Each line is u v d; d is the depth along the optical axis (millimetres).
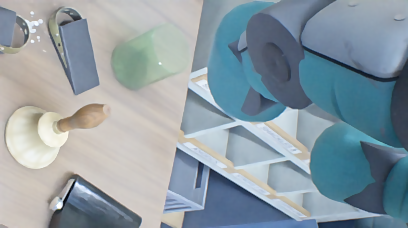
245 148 1282
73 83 739
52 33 736
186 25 923
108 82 787
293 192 1323
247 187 1366
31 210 664
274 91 115
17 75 699
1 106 675
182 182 1801
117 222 705
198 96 1230
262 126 1065
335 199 164
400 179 144
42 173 686
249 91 129
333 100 93
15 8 723
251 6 134
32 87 709
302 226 1551
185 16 928
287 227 1596
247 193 1687
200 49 983
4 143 665
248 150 1270
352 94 86
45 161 679
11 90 689
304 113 1173
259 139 1256
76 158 722
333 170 157
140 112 810
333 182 158
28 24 729
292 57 102
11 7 719
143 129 806
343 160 155
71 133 727
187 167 1814
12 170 662
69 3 780
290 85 107
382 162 149
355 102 86
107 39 807
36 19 739
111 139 765
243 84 129
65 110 731
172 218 1854
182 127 1226
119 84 799
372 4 90
